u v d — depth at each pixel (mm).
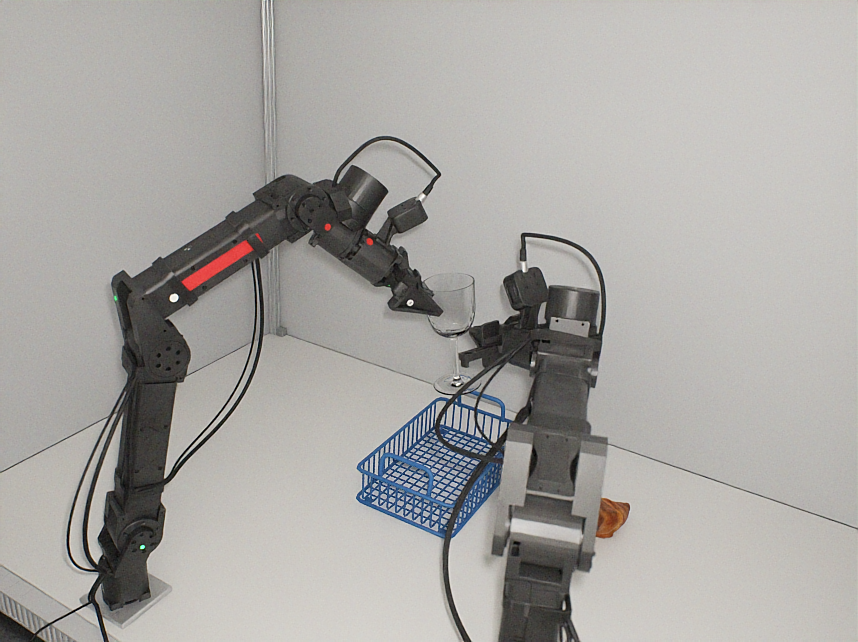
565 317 941
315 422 1536
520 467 676
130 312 924
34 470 1352
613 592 1163
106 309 1445
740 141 1224
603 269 1410
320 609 1102
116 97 1347
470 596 1140
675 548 1259
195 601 1103
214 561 1177
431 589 1149
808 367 1283
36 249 1291
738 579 1203
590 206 1383
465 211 1516
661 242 1340
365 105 1553
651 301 1383
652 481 1420
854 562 1252
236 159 1634
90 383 1458
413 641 1060
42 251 1301
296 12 1564
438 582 1162
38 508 1263
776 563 1240
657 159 1297
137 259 1478
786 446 1345
